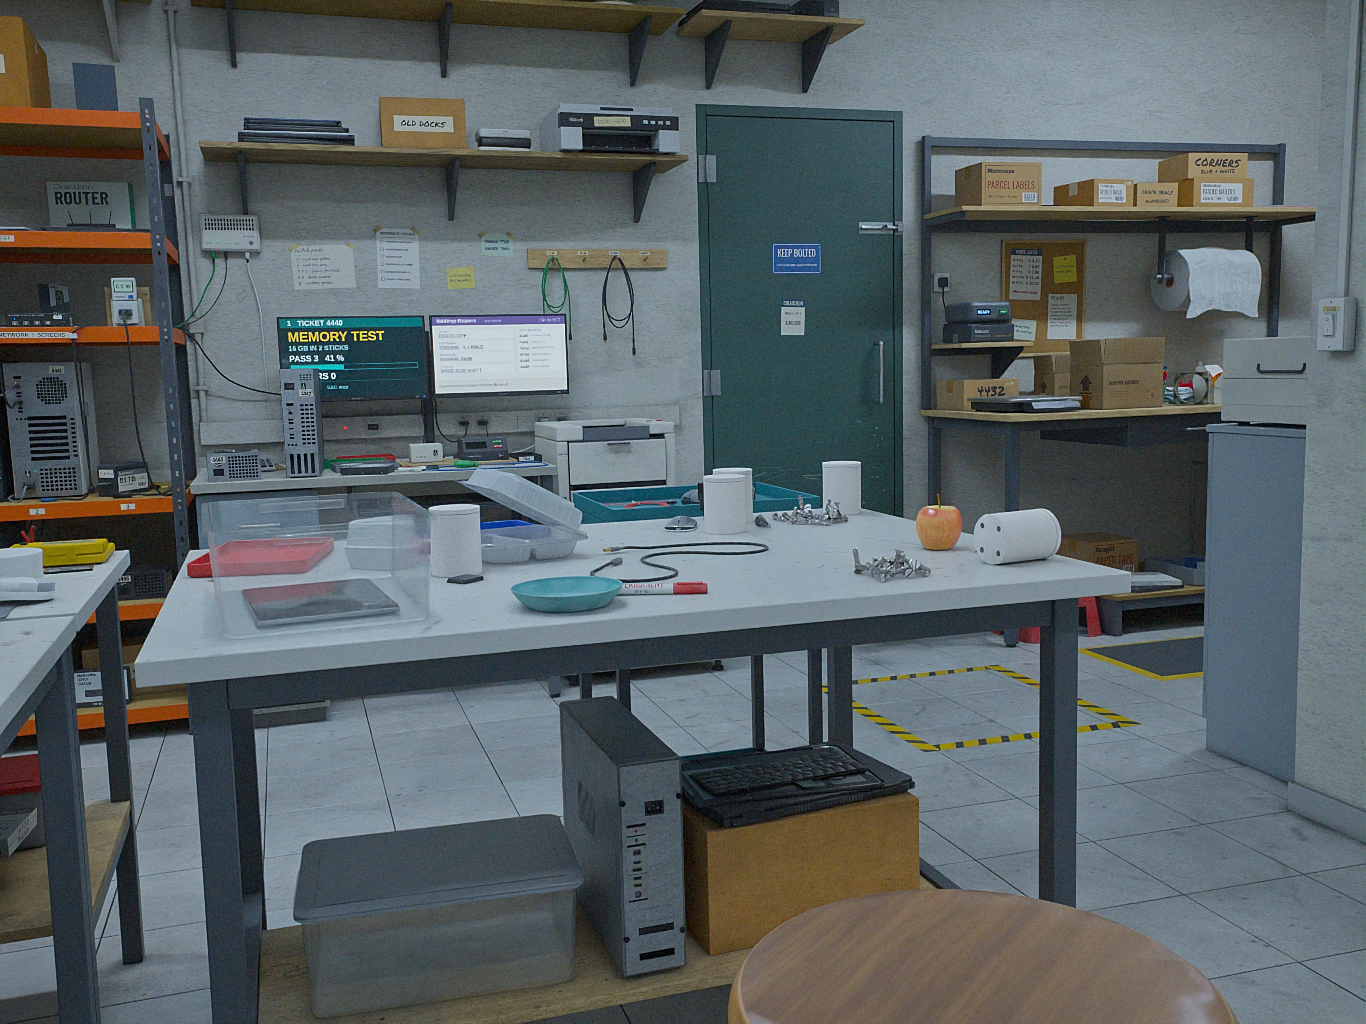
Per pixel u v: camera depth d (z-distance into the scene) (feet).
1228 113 18.130
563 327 14.925
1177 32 17.725
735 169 15.979
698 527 7.738
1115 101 17.550
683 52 15.615
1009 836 9.528
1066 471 17.984
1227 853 9.139
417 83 14.697
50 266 13.755
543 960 6.480
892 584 5.660
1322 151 9.296
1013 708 12.909
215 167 14.141
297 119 13.565
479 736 12.413
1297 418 10.240
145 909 8.676
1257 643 10.789
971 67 16.827
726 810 6.508
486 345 14.671
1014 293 17.373
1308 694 9.733
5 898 6.397
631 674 14.690
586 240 15.503
